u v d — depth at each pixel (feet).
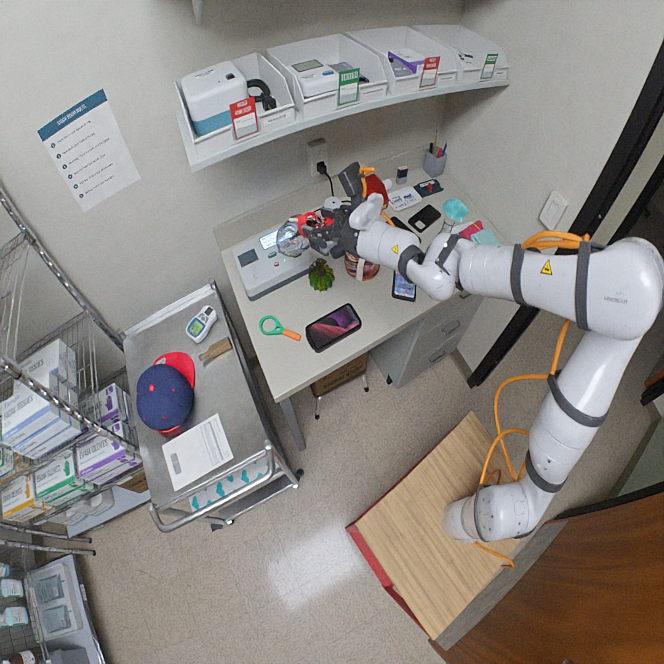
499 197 3.934
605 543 2.789
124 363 4.432
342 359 3.302
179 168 2.992
